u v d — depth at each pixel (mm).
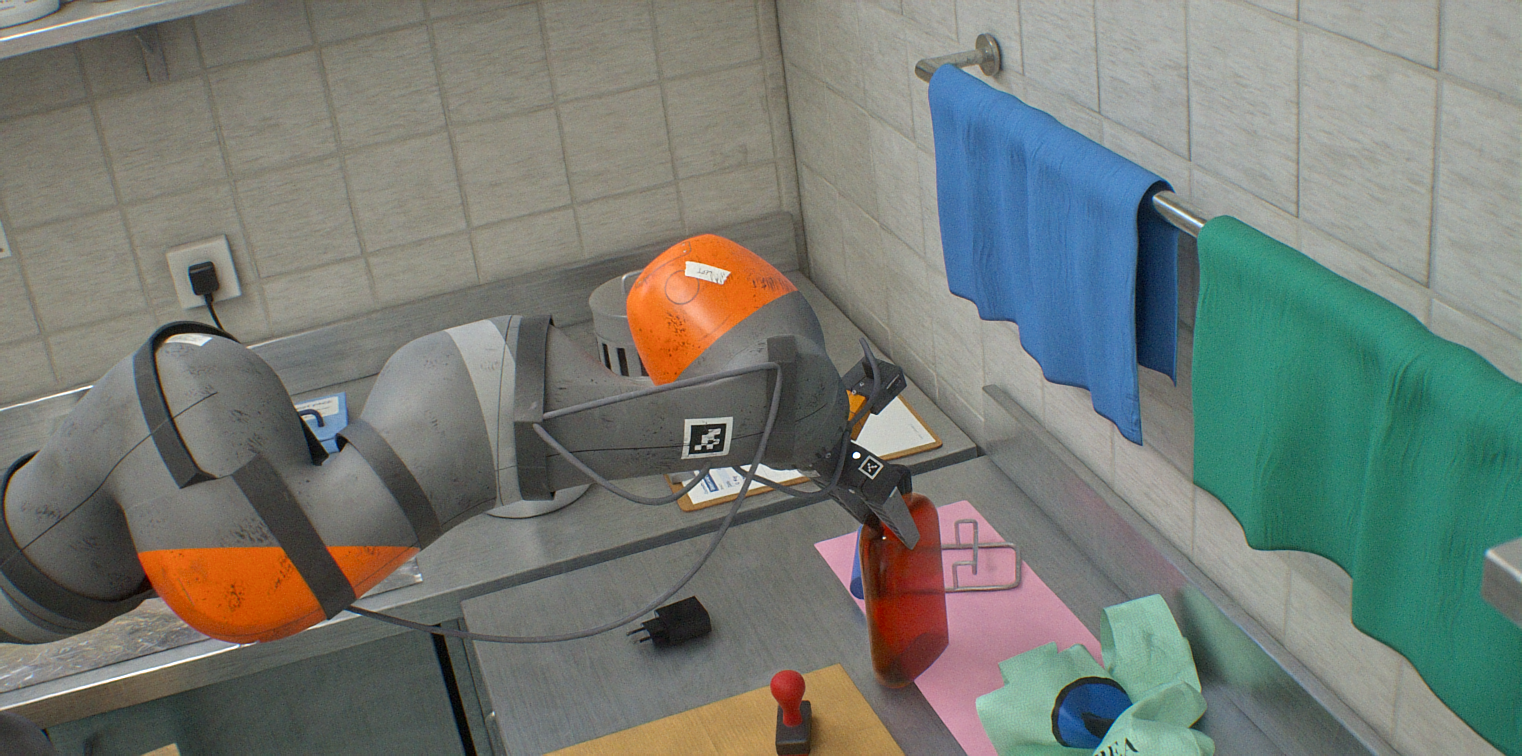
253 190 2179
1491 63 945
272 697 1796
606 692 1582
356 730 1848
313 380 2291
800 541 1785
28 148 2059
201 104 2111
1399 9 1016
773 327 1198
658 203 2374
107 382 1106
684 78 2312
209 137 2131
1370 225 1110
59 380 2195
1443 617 971
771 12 2311
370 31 2145
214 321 2233
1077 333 1405
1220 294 1154
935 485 1855
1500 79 941
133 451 1074
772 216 2425
